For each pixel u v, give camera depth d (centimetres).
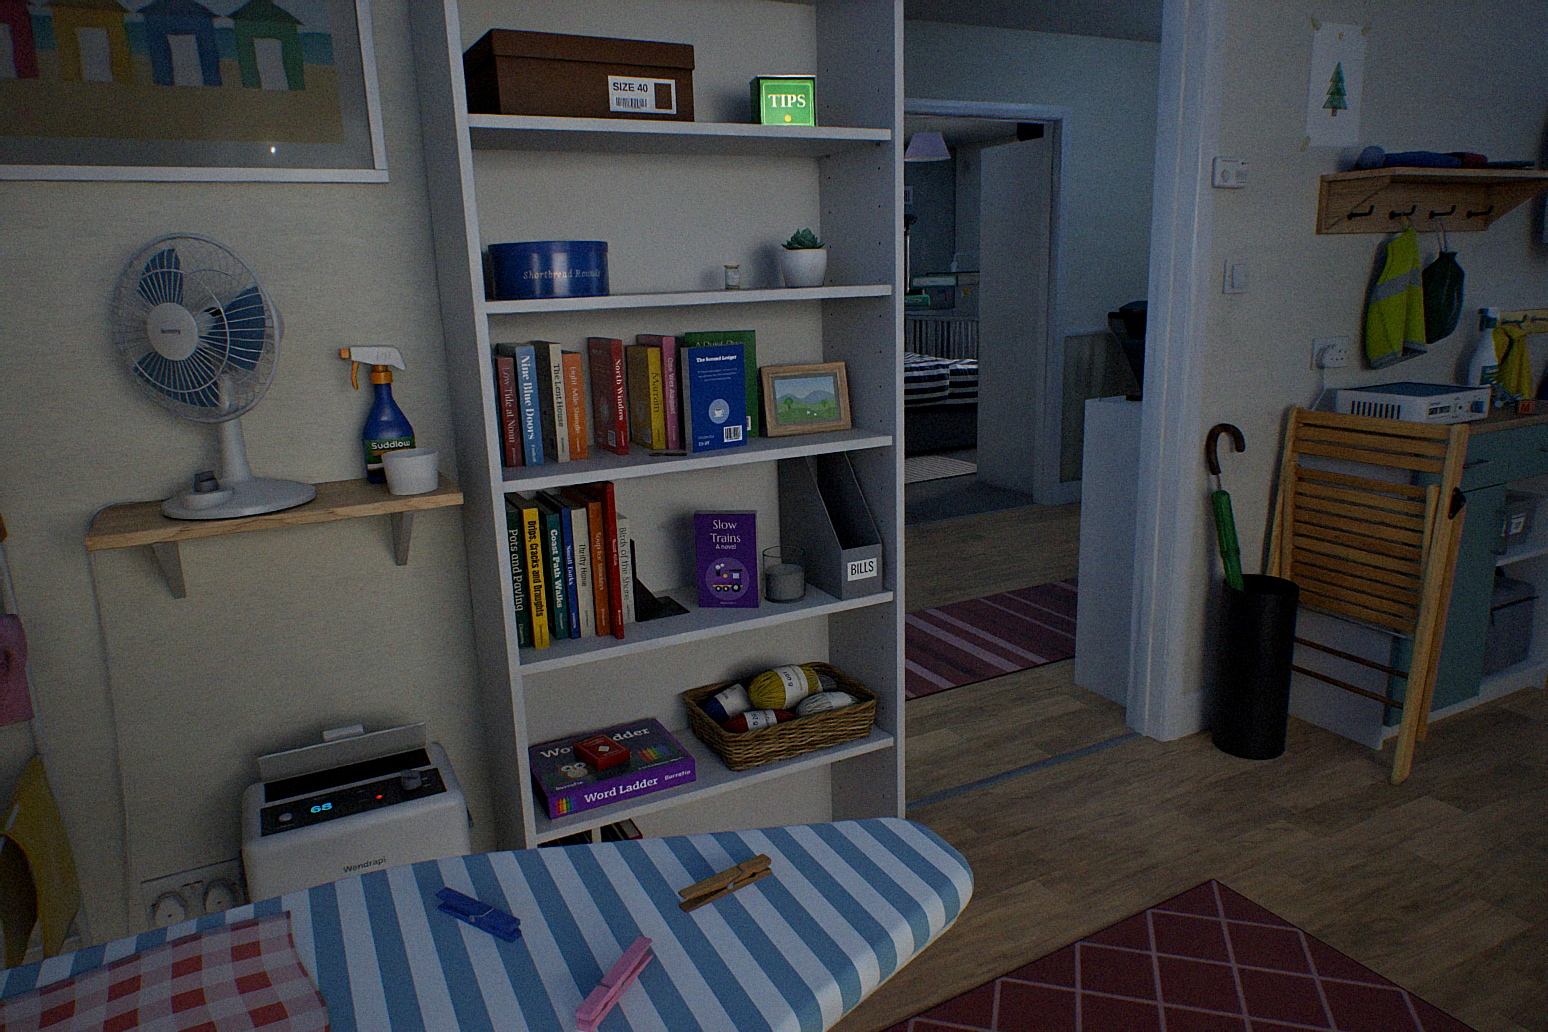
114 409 154.5
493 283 161.1
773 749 188.3
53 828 143.1
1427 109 280.3
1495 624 288.7
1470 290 305.2
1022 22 473.9
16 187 144.0
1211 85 241.1
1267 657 260.7
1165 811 244.2
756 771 187.2
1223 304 258.6
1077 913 207.1
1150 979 186.5
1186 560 268.4
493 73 147.4
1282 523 278.2
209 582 164.9
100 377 152.9
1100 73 515.3
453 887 71.9
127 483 157.1
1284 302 268.9
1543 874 214.7
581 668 193.6
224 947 65.9
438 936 66.5
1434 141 284.3
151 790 166.9
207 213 155.1
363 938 66.6
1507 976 185.0
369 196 164.8
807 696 197.2
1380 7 264.0
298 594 171.4
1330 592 270.5
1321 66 258.0
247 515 146.6
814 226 198.1
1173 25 245.0
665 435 178.5
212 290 147.6
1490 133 295.1
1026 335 568.7
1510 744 271.4
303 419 166.6
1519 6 290.0
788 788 221.1
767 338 198.1
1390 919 201.9
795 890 70.2
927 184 951.6
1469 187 292.5
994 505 561.0
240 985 62.3
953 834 237.4
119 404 154.6
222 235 156.5
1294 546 282.4
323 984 62.3
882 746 198.4
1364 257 280.1
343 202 163.2
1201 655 281.0
